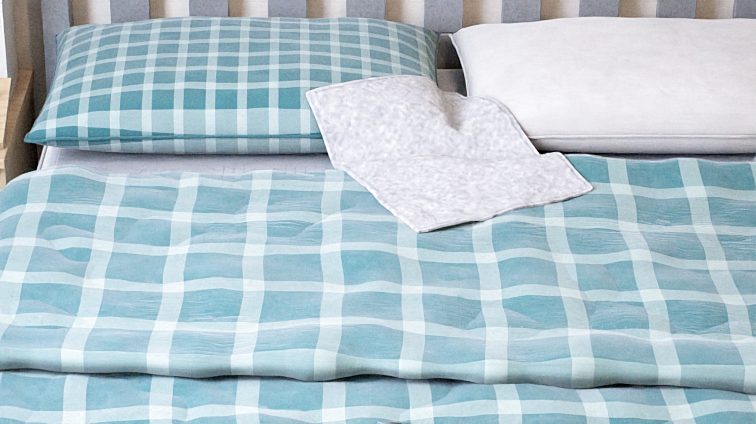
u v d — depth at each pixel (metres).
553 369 2.592
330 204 3.017
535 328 2.700
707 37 3.388
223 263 2.834
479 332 2.688
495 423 2.526
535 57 3.327
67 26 3.578
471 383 2.609
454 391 2.602
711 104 3.214
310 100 3.190
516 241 2.911
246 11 3.648
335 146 3.184
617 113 3.206
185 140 3.189
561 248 2.910
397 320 2.701
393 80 3.248
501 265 2.854
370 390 2.599
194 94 3.195
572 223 2.974
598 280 2.817
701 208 3.016
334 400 2.577
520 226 2.945
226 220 2.971
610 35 3.387
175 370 2.603
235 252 2.875
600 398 2.579
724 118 3.211
